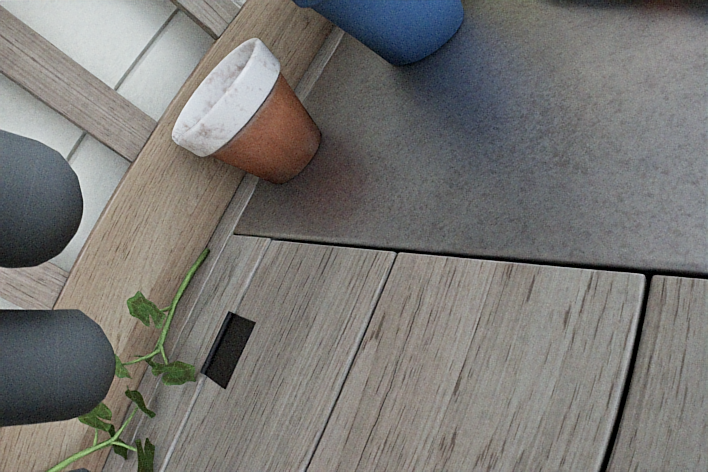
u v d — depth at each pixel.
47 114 0.333
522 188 0.201
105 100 0.331
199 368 0.306
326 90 0.404
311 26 0.468
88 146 0.362
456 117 0.260
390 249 0.246
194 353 0.321
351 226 0.273
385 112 0.315
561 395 0.143
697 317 0.123
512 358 0.163
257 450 0.226
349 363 0.219
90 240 0.327
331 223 0.288
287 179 0.355
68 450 0.311
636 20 0.200
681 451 0.107
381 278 0.234
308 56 0.468
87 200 0.365
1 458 0.271
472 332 0.181
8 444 0.276
